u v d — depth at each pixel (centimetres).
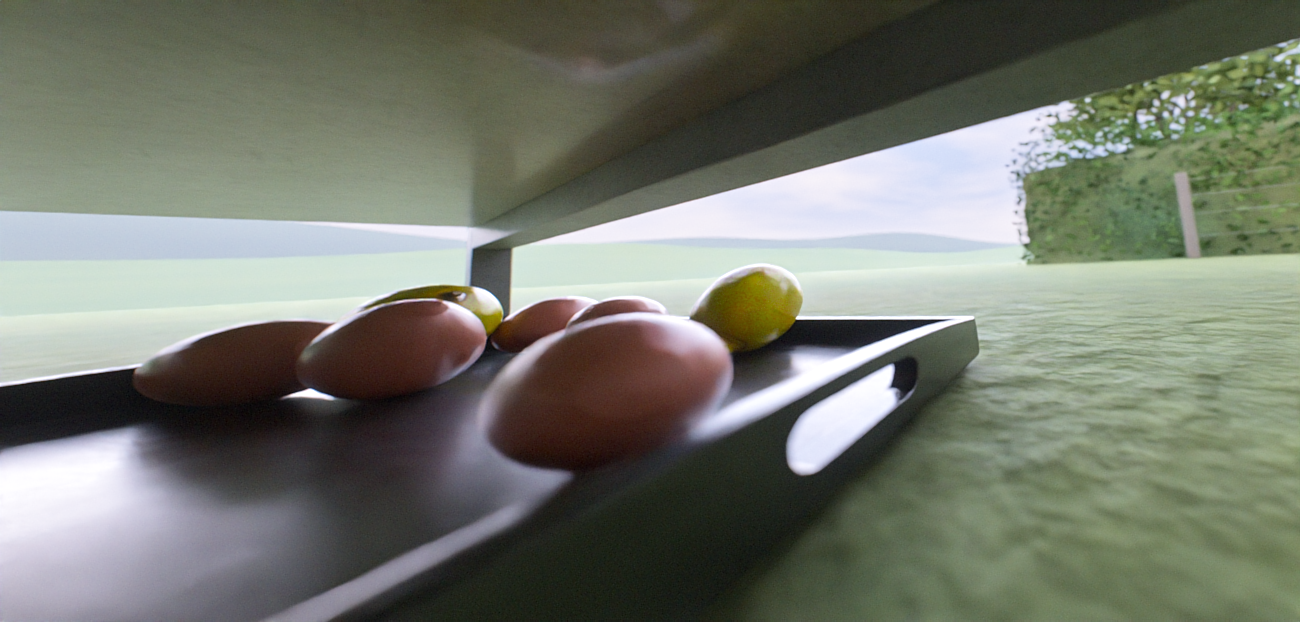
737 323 25.1
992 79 13.5
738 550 7.8
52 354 60.1
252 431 16.1
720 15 14.4
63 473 12.9
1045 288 91.6
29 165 25.7
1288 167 350.3
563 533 5.5
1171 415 16.5
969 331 24.8
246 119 20.7
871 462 13.8
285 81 17.3
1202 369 22.6
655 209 35.2
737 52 16.8
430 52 15.7
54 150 23.5
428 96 19.3
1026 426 16.1
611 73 18.0
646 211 36.0
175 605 7.0
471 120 22.3
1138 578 8.3
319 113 20.5
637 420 9.8
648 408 10.0
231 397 19.4
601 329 10.9
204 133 22.2
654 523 6.5
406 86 18.2
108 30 13.5
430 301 20.7
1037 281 122.7
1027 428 15.9
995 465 13.1
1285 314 39.7
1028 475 12.4
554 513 5.7
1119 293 70.4
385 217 49.6
